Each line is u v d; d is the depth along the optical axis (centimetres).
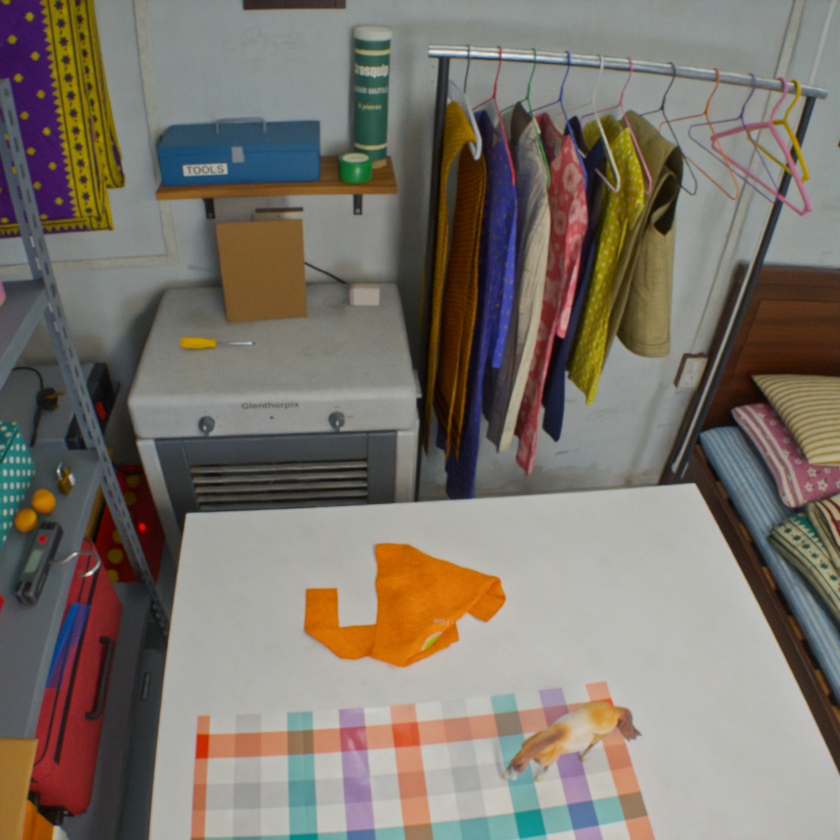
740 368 201.3
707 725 96.9
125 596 139.7
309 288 162.8
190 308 153.5
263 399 132.2
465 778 89.8
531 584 116.3
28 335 87.0
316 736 93.1
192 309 153.3
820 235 179.0
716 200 168.9
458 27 134.9
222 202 153.9
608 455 226.5
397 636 105.7
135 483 187.1
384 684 100.4
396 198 159.3
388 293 162.9
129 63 129.7
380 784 88.4
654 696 100.7
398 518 125.9
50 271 93.4
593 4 134.0
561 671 103.7
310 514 125.2
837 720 142.1
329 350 143.9
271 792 86.2
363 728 94.6
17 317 86.2
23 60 110.3
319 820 83.8
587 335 150.1
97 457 115.6
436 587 111.8
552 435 161.7
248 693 97.4
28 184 84.3
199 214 154.9
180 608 107.6
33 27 107.3
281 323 150.7
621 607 113.4
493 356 139.2
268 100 140.0
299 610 109.4
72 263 156.4
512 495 232.1
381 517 125.8
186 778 86.4
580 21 136.3
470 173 132.9
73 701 104.7
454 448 167.4
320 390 133.9
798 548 162.0
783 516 180.2
